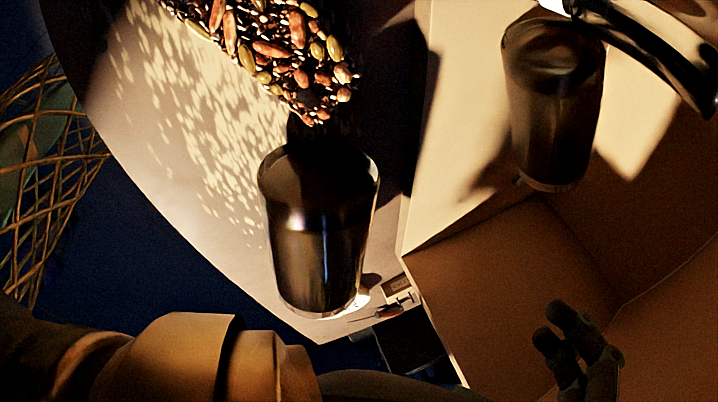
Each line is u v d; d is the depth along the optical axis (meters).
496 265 0.268
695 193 0.083
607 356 0.052
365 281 0.348
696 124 0.065
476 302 0.243
